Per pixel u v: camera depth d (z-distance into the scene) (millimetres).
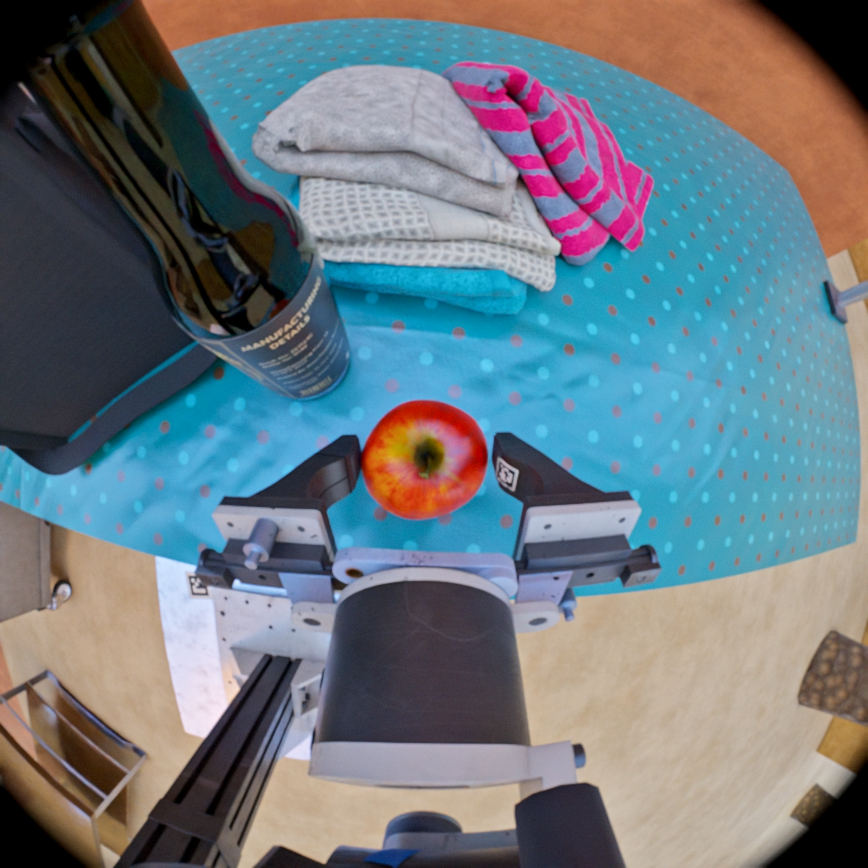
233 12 313
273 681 362
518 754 55
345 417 224
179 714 809
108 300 132
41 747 537
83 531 199
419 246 197
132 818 672
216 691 423
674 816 879
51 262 86
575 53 293
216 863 99
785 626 1014
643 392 242
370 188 189
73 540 833
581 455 234
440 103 177
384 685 64
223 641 426
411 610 79
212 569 113
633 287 251
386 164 174
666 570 232
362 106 159
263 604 438
